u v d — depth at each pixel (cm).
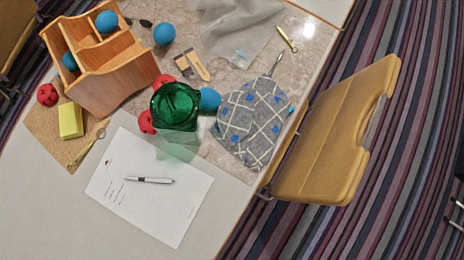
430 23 173.5
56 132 75.2
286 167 92.1
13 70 159.9
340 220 142.5
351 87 74.8
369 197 145.2
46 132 75.2
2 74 106.7
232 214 71.6
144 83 76.0
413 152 151.0
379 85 58.9
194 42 82.0
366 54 164.5
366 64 162.9
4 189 71.1
